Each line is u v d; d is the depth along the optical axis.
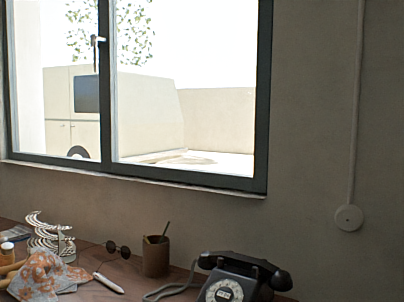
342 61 0.799
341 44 0.797
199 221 1.038
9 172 1.514
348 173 0.815
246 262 0.833
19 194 1.492
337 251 0.844
